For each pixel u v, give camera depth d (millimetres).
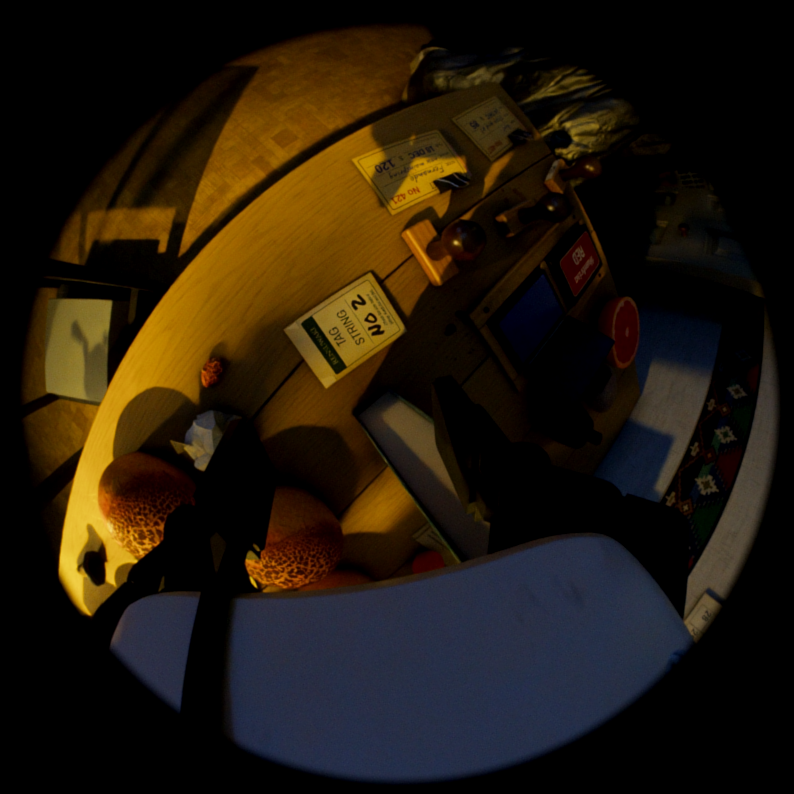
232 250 175
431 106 181
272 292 197
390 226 214
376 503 288
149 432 184
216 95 455
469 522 107
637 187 589
